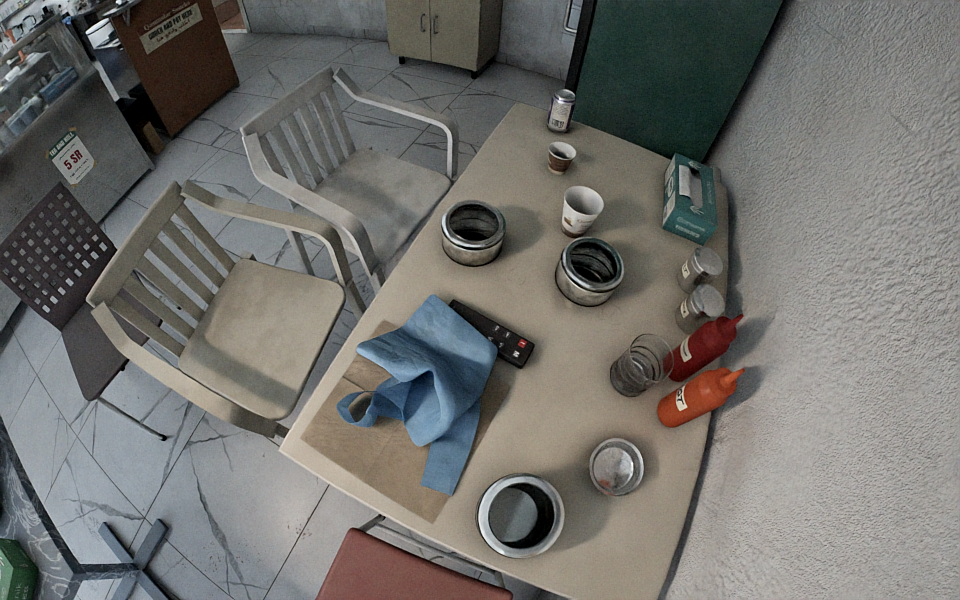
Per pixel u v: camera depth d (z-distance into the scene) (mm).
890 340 262
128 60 1620
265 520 1176
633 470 567
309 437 607
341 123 1301
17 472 516
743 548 383
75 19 2893
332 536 1163
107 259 1103
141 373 1423
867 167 347
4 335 1490
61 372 1402
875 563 170
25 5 2220
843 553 217
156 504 1163
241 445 1302
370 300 1598
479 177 891
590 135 988
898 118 267
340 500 1224
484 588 712
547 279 754
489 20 2119
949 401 155
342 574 721
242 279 1139
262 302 1099
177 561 1067
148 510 1147
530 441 607
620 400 637
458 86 2403
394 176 1344
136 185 2033
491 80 2453
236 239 1767
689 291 734
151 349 1480
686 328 687
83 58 1308
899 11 211
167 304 1592
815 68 513
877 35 284
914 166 241
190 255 992
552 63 2410
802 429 381
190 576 1045
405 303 728
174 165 2098
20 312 1571
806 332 446
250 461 1275
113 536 1049
